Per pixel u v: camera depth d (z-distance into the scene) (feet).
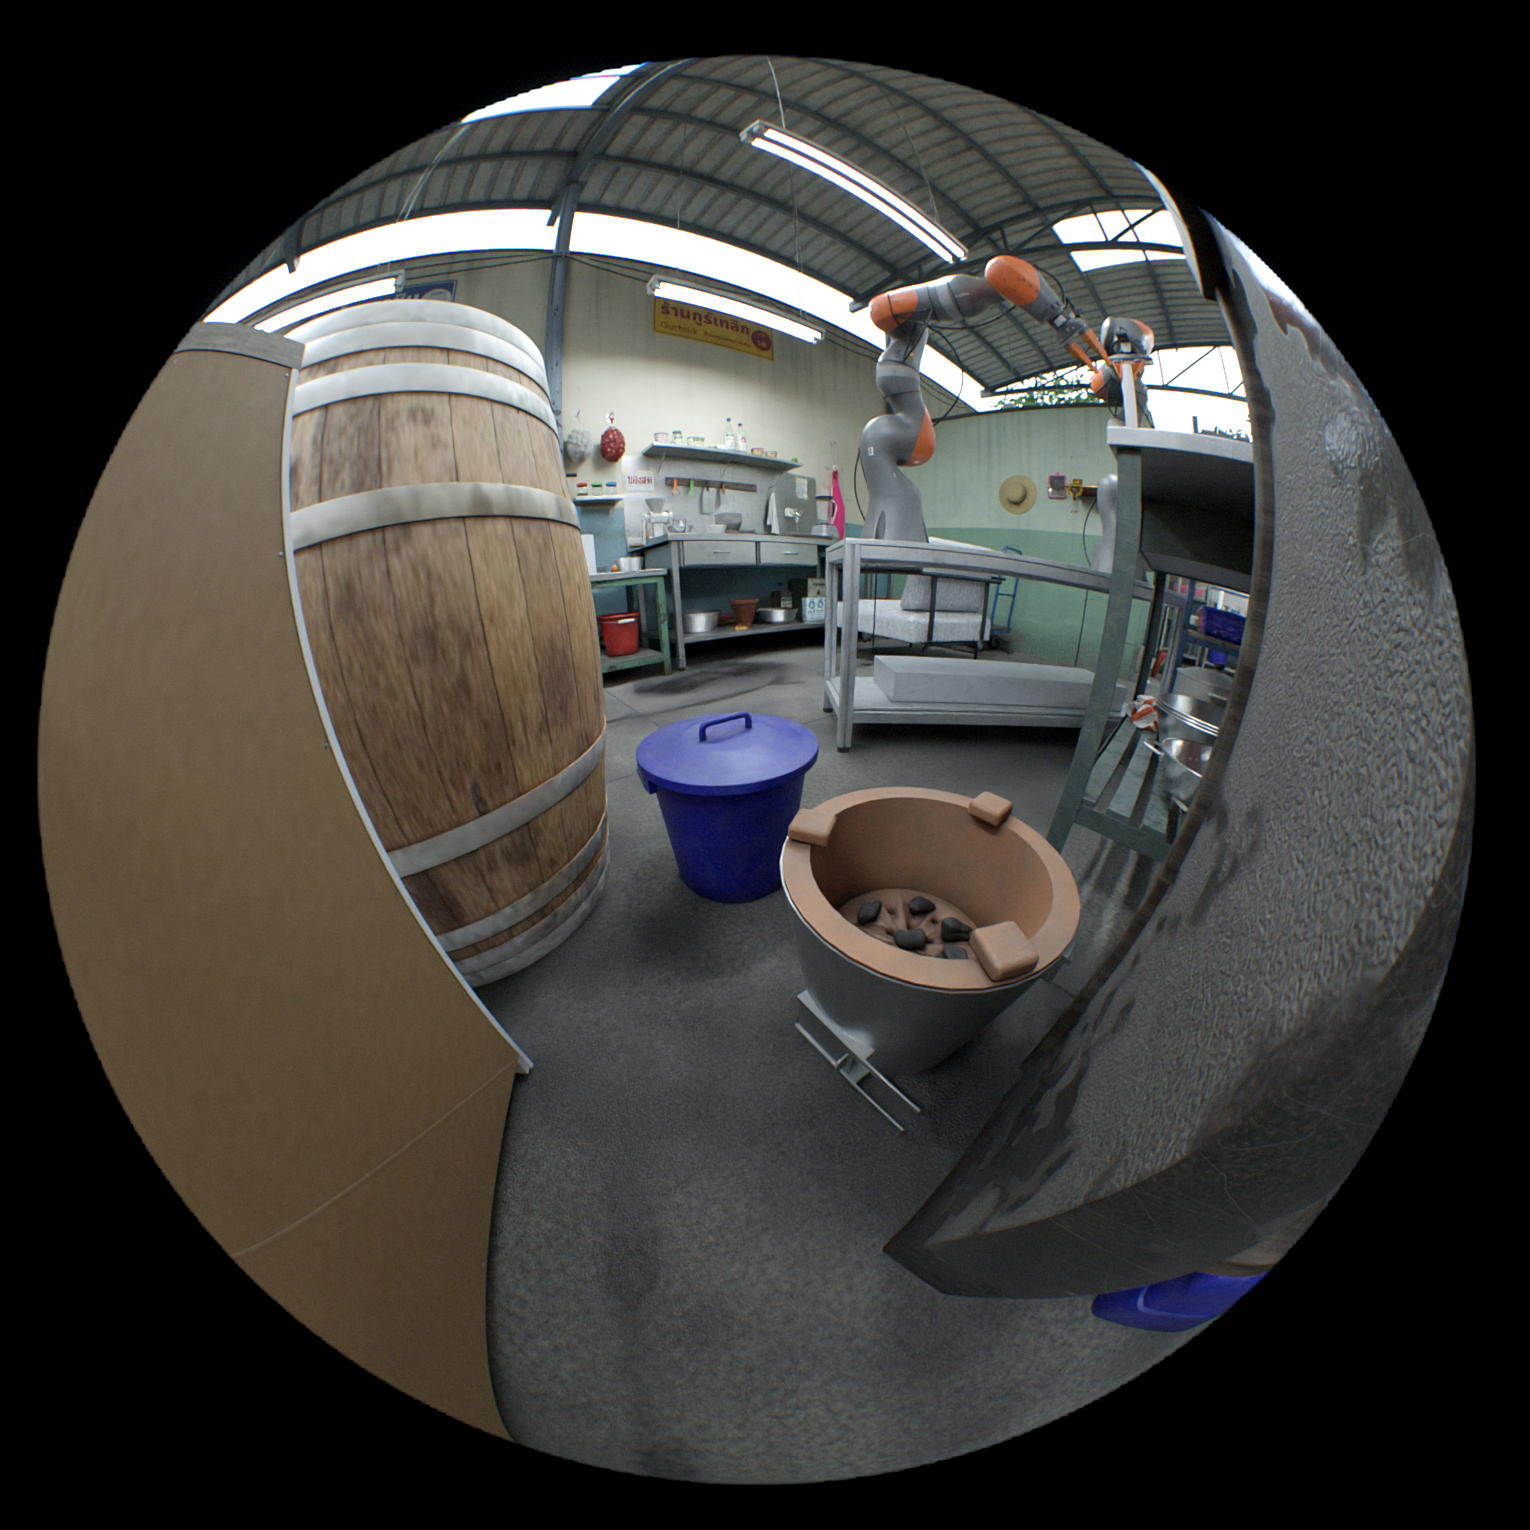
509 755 1.431
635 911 2.286
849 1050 1.239
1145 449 0.970
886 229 5.608
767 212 5.155
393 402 0.709
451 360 0.798
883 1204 0.907
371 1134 0.473
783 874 1.314
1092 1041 0.639
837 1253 0.764
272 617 0.464
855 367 9.394
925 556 3.300
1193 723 1.838
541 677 1.499
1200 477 0.953
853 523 11.789
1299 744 0.238
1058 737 4.558
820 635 12.133
